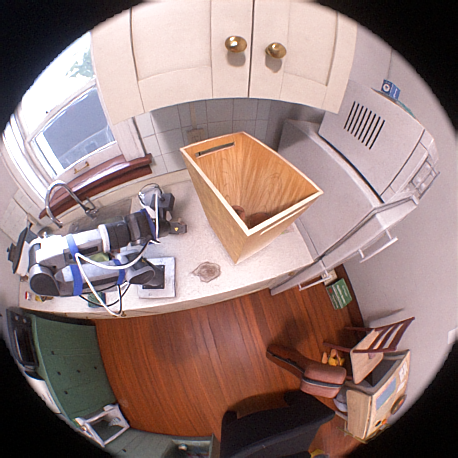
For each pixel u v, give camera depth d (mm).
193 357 1047
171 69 128
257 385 909
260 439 268
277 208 430
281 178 360
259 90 192
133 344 1046
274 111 529
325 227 499
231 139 395
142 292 468
